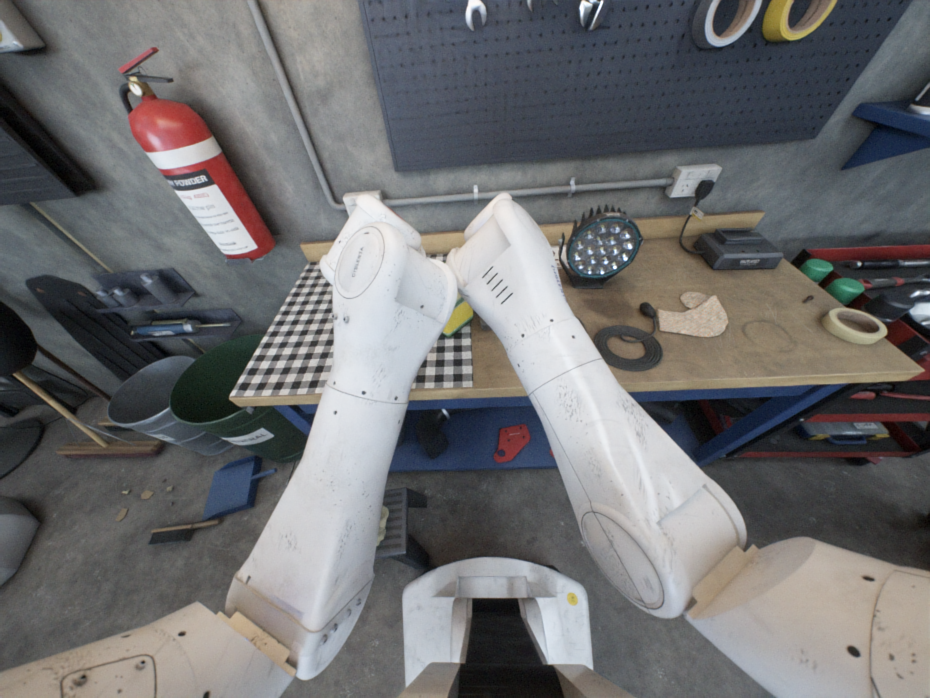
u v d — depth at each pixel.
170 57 0.682
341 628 0.246
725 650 0.165
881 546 1.111
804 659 0.131
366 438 0.242
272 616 0.219
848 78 0.699
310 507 0.232
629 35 0.641
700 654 0.972
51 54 0.675
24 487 1.544
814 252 0.935
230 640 0.171
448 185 0.907
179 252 1.087
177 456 1.595
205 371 1.320
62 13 0.625
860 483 1.255
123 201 0.942
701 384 0.650
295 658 0.209
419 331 0.262
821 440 1.251
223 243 0.873
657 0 0.601
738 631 0.155
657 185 0.883
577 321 0.275
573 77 0.697
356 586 0.254
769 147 0.821
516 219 0.274
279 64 0.680
